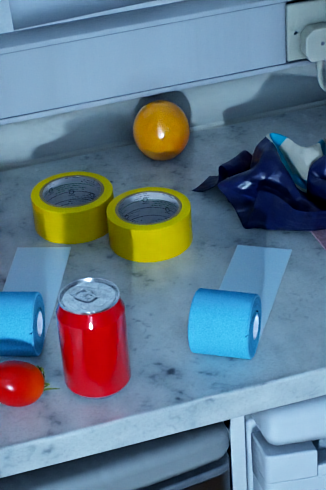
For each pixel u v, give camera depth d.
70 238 1.708
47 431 1.404
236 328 1.444
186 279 1.628
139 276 1.640
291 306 1.567
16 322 1.473
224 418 1.455
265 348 1.501
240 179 1.703
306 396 1.475
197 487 1.498
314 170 1.699
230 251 1.675
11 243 1.724
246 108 1.965
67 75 1.805
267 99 1.968
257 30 1.859
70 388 1.441
